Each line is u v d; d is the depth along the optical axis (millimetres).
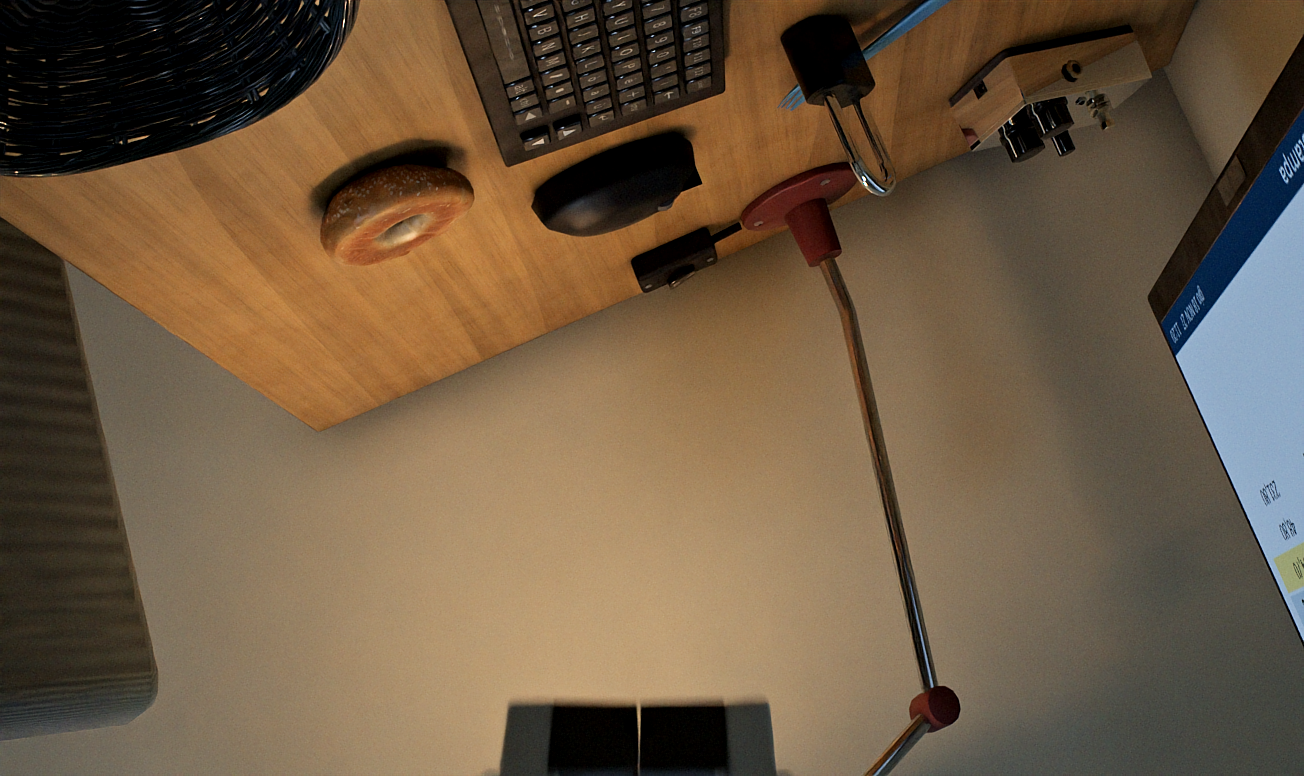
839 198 1464
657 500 1511
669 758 211
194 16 830
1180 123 1515
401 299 1308
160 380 1573
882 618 1476
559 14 960
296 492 1544
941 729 1457
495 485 1527
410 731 1501
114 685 1185
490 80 1008
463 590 1516
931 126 1411
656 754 212
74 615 1168
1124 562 1463
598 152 1195
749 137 1278
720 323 1529
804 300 1525
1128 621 1455
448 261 1274
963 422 1494
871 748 1460
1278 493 1091
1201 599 1452
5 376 1179
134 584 1236
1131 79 1354
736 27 1097
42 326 1229
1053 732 1448
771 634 1483
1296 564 1111
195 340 1226
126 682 1197
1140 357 1488
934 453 1493
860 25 1169
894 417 1501
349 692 1512
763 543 1496
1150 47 1441
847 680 1471
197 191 1019
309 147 1022
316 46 799
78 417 1234
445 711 1501
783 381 1516
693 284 1537
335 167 1060
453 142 1092
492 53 977
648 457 1517
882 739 1461
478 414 1538
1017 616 1465
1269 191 909
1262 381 1038
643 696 1486
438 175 1082
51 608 1151
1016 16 1263
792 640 1481
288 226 1112
